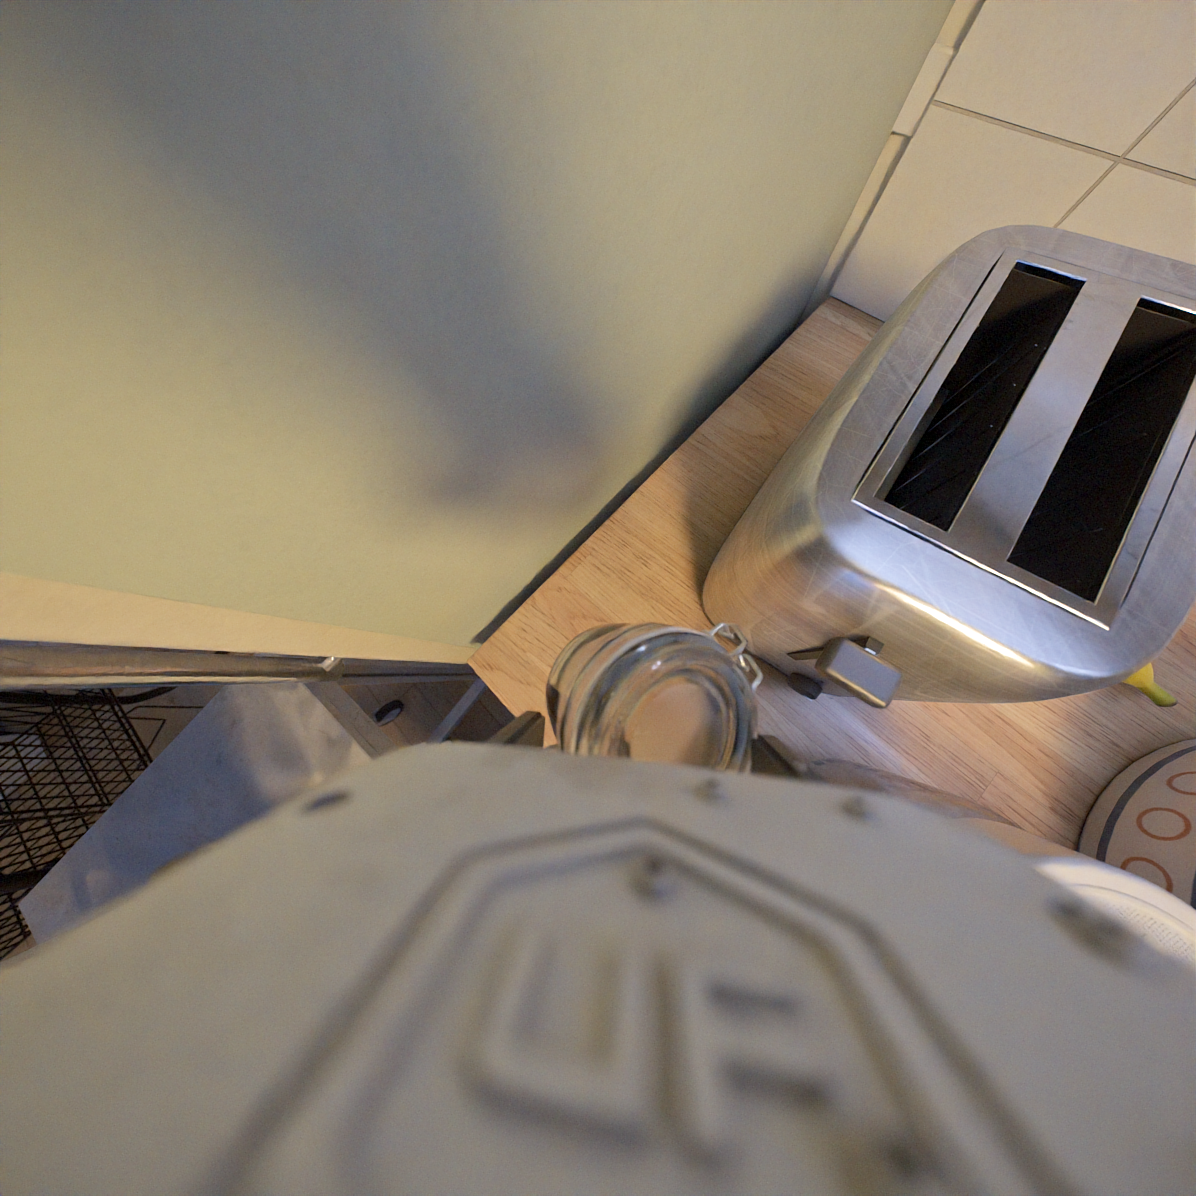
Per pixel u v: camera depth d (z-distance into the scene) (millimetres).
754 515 225
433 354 147
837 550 155
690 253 222
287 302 105
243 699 403
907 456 235
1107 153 247
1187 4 201
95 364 87
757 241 269
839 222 356
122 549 115
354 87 88
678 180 178
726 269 264
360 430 146
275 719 393
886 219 345
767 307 367
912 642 158
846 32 194
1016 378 179
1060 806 272
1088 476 176
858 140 278
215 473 120
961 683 160
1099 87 233
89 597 135
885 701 160
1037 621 138
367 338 126
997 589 143
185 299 91
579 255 166
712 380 390
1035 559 174
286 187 91
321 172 93
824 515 159
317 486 148
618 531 371
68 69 64
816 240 345
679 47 137
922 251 344
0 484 89
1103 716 285
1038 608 139
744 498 366
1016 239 188
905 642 160
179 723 1313
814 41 182
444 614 301
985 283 182
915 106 290
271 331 107
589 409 255
